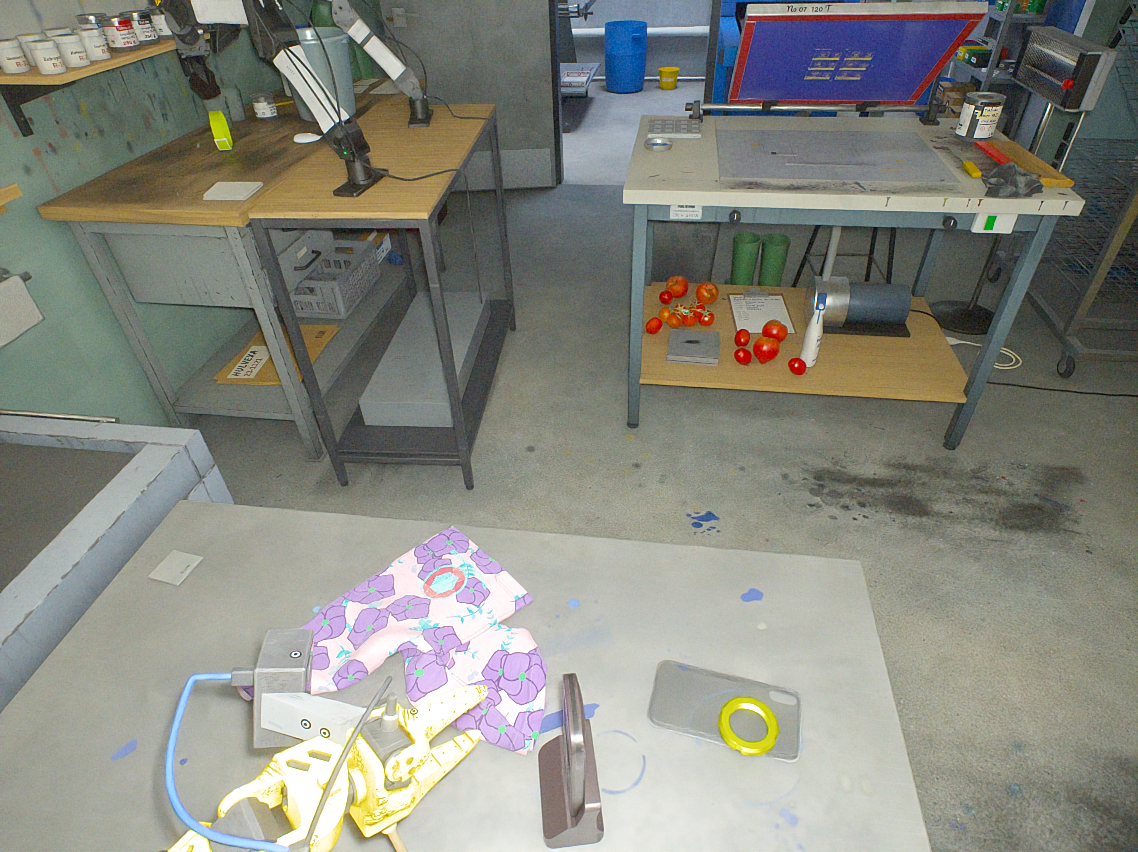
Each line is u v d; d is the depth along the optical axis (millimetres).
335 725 440
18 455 1011
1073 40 2277
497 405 2582
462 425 2046
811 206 1841
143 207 1812
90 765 640
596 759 632
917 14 1726
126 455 1004
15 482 963
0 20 1719
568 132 5446
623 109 5998
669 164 2046
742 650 718
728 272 3420
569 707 506
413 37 3849
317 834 394
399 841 511
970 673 1664
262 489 2247
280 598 787
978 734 1545
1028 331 2906
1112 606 1806
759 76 2083
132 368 2225
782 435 2399
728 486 2203
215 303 2048
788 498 2153
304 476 2292
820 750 634
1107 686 1628
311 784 415
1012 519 2056
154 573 815
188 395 2337
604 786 613
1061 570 1903
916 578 1894
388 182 1807
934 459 2280
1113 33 3572
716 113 4722
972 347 2818
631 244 3719
